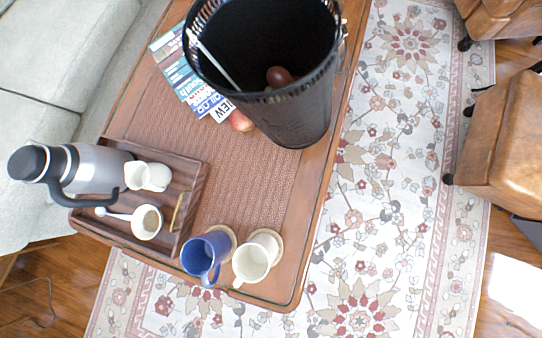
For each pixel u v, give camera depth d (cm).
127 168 44.6
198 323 85.9
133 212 49.7
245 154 55.2
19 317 84.4
